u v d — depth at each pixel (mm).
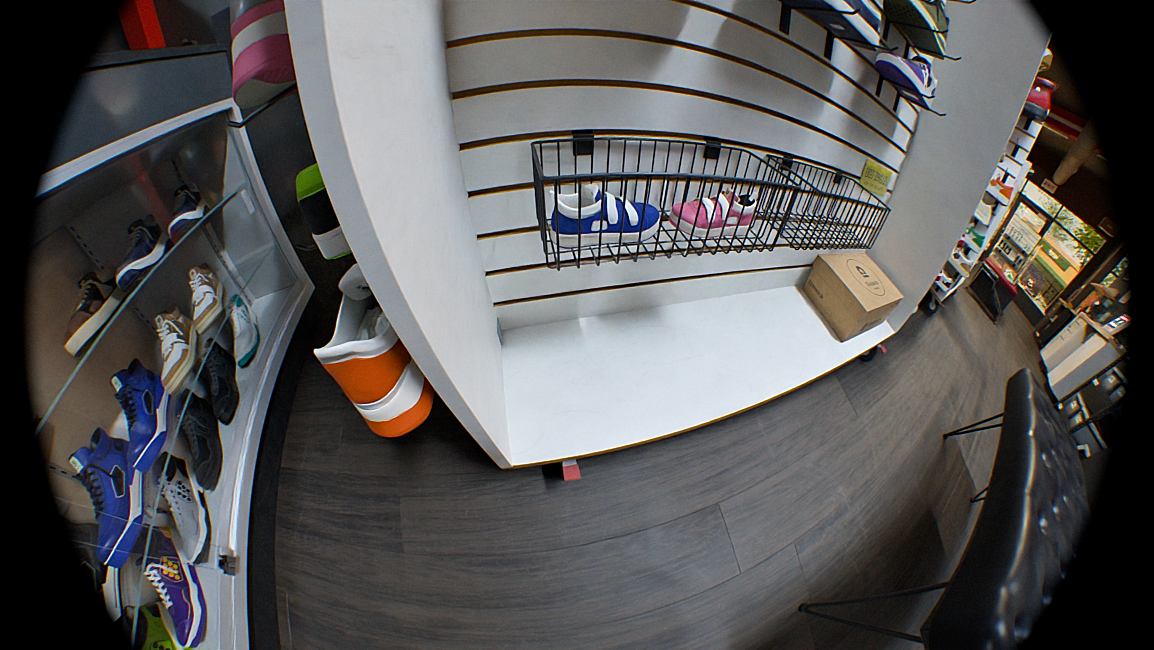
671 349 588
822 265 619
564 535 467
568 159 391
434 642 267
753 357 568
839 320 585
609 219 367
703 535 447
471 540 447
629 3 220
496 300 560
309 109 67
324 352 166
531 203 432
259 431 408
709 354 577
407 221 170
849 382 653
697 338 606
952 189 268
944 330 766
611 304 633
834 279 582
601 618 341
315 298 810
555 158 386
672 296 654
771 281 693
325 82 62
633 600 366
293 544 325
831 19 152
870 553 293
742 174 446
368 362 191
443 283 247
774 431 588
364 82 89
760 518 451
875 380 641
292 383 619
